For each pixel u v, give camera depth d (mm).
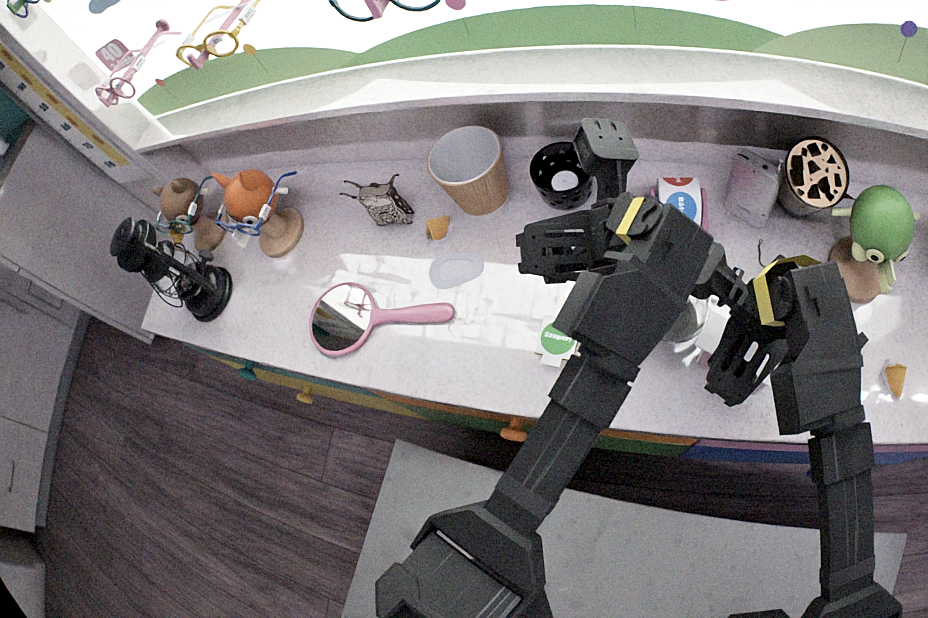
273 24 558
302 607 1035
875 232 415
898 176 516
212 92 713
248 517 1186
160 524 1255
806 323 280
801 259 336
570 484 1012
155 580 1170
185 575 1154
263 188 725
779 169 486
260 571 1107
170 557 1194
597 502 677
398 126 738
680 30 455
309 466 1203
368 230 780
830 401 261
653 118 600
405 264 732
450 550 338
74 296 1143
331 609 1017
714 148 616
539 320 635
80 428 1560
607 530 654
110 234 1264
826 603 226
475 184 625
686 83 456
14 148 866
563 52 522
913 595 602
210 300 785
